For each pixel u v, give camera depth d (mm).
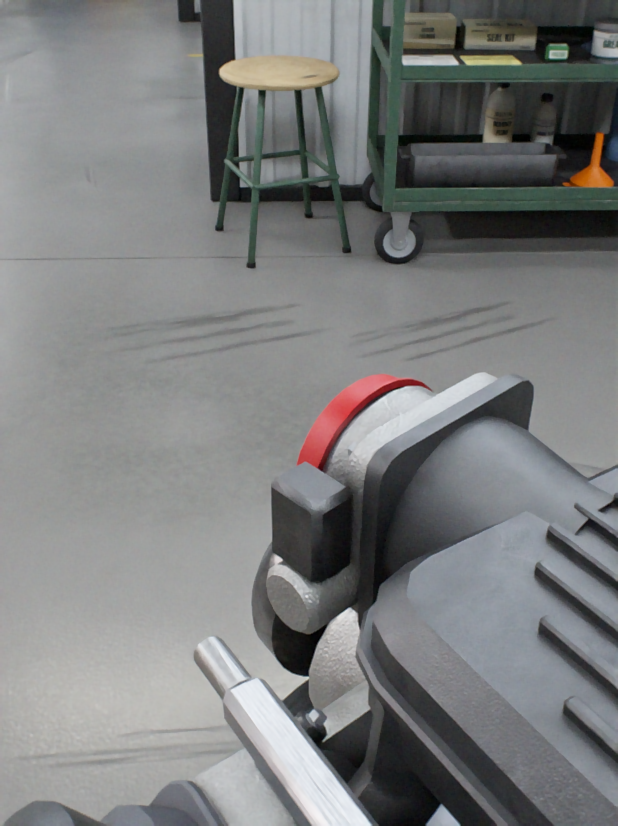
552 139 2812
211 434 1933
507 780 339
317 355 2215
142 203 3057
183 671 1402
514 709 347
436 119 2967
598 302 2464
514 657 368
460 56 2565
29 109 3997
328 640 588
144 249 2739
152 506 1732
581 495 448
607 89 2940
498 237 2834
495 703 352
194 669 1405
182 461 1852
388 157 2455
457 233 2858
